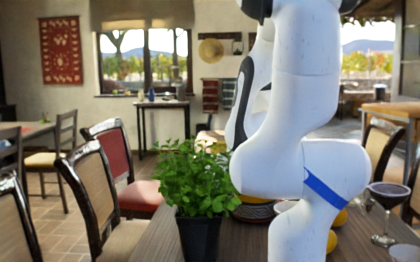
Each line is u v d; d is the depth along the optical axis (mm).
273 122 617
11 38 5244
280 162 618
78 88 5296
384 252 1008
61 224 3027
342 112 8679
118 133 2521
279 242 669
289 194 648
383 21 8228
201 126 4905
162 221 1261
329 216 644
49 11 5130
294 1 558
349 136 6379
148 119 5294
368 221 1214
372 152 2260
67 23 5125
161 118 5276
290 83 570
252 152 643
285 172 627
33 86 5346
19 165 2567
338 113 8391
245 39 4988
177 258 1015
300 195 649
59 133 3115
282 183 634
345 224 1199
